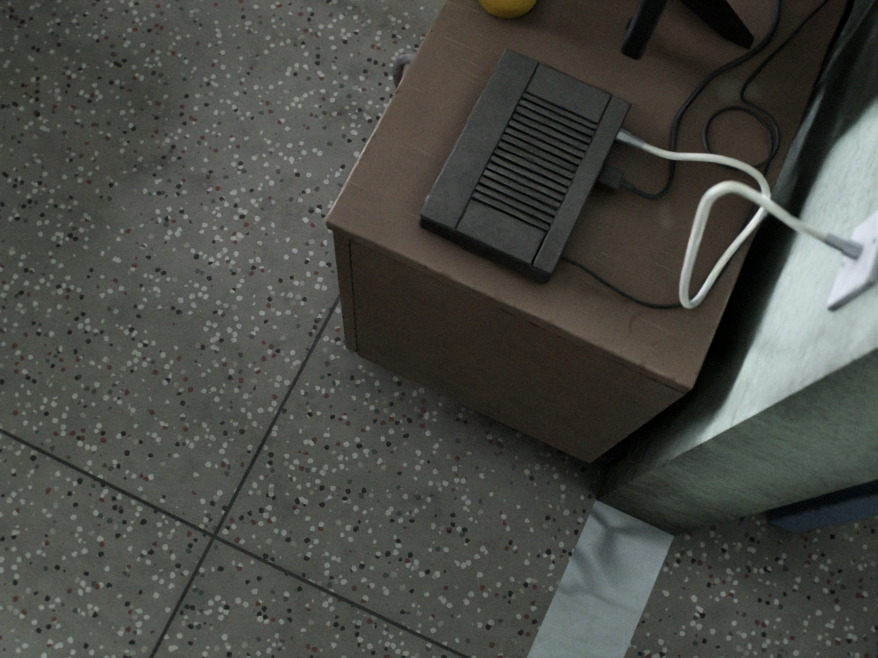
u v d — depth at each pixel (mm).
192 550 1440
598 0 1076
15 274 1524
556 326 983
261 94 1623
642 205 1020
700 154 991
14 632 1396
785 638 1461
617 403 1122
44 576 1418
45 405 1478
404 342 1282
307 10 1666
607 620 1453
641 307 993
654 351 983
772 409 835
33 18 1633
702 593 1470
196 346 1515
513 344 1092
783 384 820
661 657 1444
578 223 1011
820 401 774
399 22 1671
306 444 1489
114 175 1574
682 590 1470
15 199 1554
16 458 1456
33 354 1496
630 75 1056
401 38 1664
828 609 1475
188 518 1451
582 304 990
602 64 1057
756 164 1039
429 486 1485
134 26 1640
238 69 1632
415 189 1009
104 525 1441
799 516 1396
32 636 1396
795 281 938
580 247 1004
